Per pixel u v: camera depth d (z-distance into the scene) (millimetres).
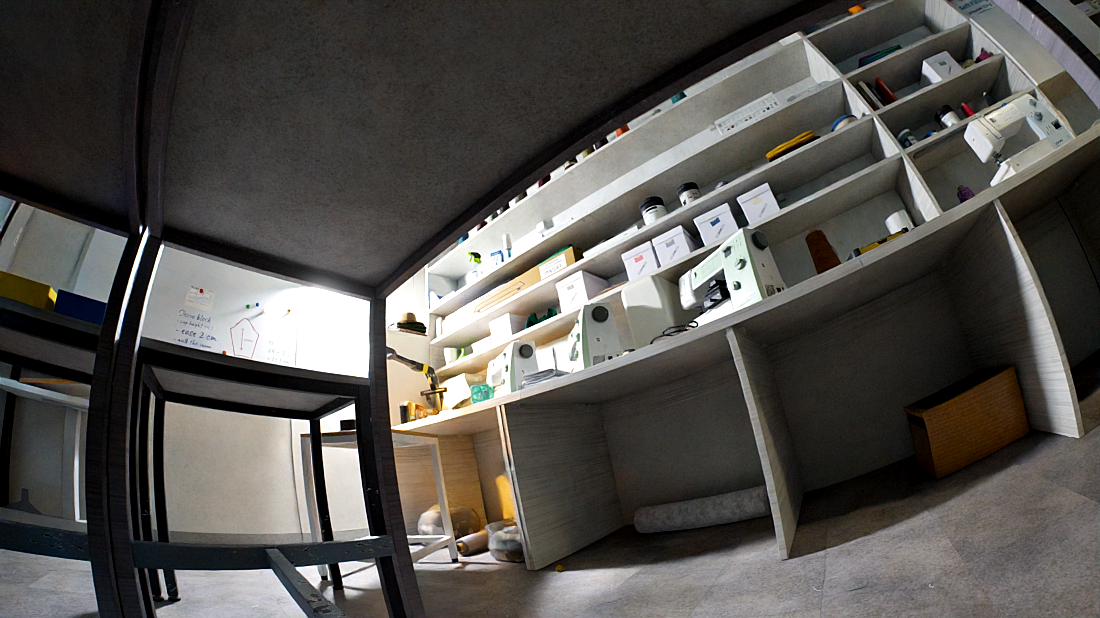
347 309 2587
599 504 1645
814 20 403
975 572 260
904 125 1198
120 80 206
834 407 1312
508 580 1093
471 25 403
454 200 729
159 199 397
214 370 578
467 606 847
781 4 410
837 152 1365
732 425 1572
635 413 1858
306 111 435
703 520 1299
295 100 410
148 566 230
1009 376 606
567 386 1331
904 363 1157
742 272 1127
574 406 1821
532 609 809
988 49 783
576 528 1454
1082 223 586
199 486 1192
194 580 592
